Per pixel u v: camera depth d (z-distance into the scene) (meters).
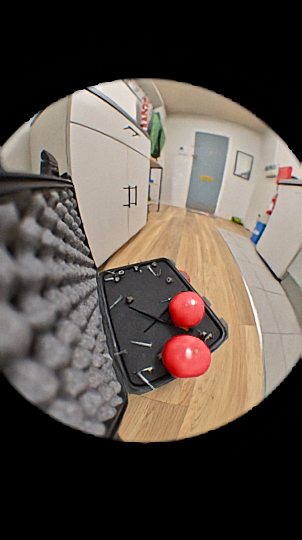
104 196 0.387
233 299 0.446
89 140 0.197
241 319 0.352
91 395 0.050
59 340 0.062
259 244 0.823
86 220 0.346
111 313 0.282
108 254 0.550
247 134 0.729
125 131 0.293
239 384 0.142
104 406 0.052
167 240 0.911
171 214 1.700
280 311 0.323
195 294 0.266
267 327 0.282
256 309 0.376
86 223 0.351
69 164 0.198
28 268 0.055
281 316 0.297
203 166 1.681
